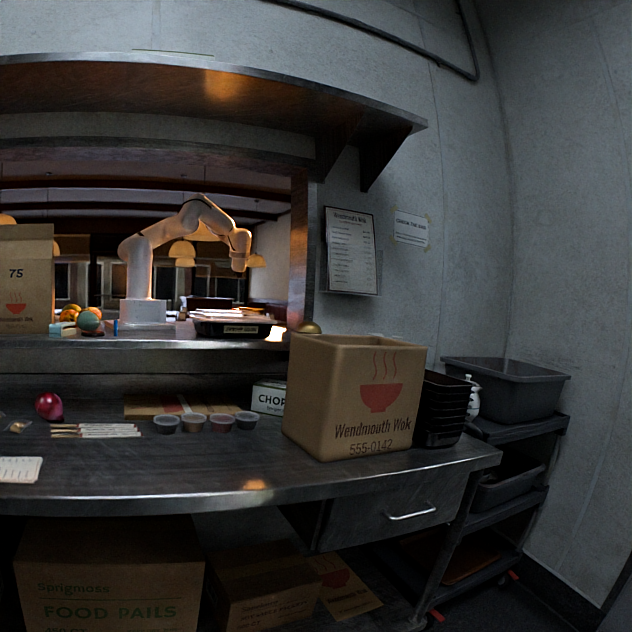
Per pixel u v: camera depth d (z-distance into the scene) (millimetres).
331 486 655
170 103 964
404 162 1142
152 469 718
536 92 873
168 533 944
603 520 732
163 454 788
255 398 1063
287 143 1099
